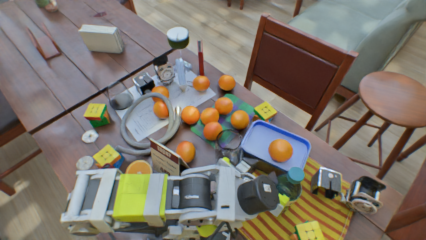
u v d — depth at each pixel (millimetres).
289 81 1115
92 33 996
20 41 1128
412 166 1560
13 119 1230
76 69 1012
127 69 1011
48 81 971
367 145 1648
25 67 1021
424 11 1150
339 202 681
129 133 822
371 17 1871
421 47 2282
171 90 939
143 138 809
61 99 914
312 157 765
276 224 647
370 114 1092
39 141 804
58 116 876
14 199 1442
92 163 750
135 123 846
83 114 871
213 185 712
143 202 372
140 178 394
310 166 746
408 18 1210
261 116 796
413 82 1127
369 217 657
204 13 2645
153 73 996
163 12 2660
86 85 957
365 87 1108
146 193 381
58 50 1052
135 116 864
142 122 848
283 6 2726
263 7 2715
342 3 1973
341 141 1252
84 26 1012
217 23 2530
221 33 2425
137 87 891
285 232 635
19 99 914
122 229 378
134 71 1012
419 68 2110
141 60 1045
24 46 1105
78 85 957
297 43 995
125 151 726
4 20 1232
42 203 1427
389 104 1049
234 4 2755
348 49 1614
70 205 361
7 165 1574
